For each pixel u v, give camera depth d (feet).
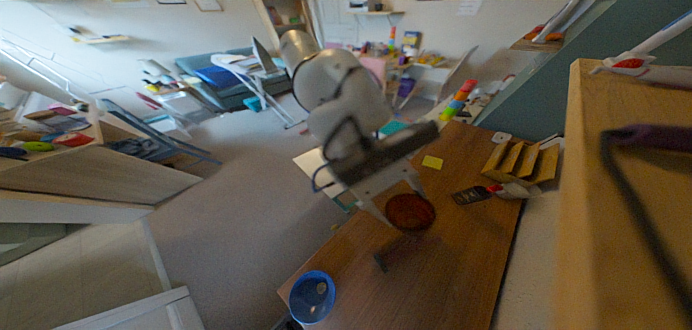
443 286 1.140
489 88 6.410
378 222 1.483
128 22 5.402
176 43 6.427
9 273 3.158
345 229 1.444
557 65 1.655
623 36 1.320
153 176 3.766
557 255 0.349
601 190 0.407
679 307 0.248
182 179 4.302
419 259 1.263
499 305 1.090
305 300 1.092
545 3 4.160
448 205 1.591
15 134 2.507
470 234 1.390
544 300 0.914
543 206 1.412
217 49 7.394
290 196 4.290
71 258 3.326
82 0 4.669
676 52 1.245
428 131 0.441
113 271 3.143
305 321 0.964
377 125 0.571
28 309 2.767
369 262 1.256
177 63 6.535
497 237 1.367
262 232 3.623
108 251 3.407
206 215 3.950
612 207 0.374
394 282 1.163
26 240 3.191
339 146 0.603
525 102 2.063
